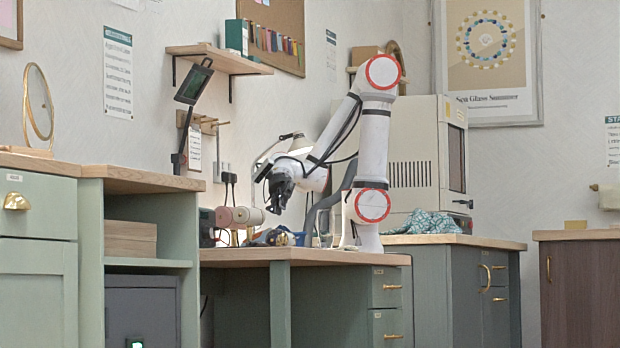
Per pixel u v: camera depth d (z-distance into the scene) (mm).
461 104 7235
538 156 8270
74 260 3842
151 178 4141
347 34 7586
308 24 7058
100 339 3888
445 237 6496
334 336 5684
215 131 5948
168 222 4483
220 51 5671
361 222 5664
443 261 6513
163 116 5565
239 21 6010
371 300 5657
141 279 4190
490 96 8342
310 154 5773
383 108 5653
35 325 3670
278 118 6653
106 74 5151
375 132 5642
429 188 6916
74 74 4950
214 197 5971
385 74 5646
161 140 5542
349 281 5680
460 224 7092
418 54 8473
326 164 5768
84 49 5020
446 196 6916
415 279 6540
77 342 3841
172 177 4266
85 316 3902
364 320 5658
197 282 4453
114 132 5198
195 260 4455
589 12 8241
